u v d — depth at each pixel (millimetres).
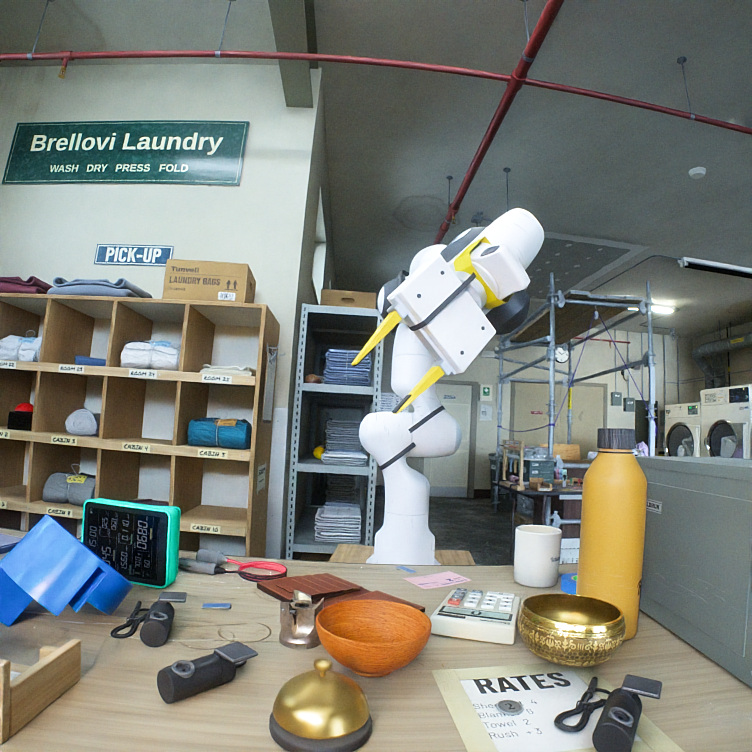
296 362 2678
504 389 8707
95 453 2284
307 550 2462
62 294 2008
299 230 2521
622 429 565
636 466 557
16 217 2402
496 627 528
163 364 2005
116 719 324
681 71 2373
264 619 568
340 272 6647
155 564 636
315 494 4334
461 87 2773
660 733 333
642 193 3831
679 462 564
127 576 635
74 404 2204
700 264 5149
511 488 3747
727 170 3278
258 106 2591
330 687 341
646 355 4659
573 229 4727
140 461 2301
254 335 2422
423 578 784
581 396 8805
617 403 8756
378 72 2683
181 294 2041
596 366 8908
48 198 2430
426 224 4909
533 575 742
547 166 3602
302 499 3528
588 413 8778
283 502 2392
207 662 390
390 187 4158
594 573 543
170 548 644
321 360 4587
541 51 2393
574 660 432
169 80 2570
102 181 2454
